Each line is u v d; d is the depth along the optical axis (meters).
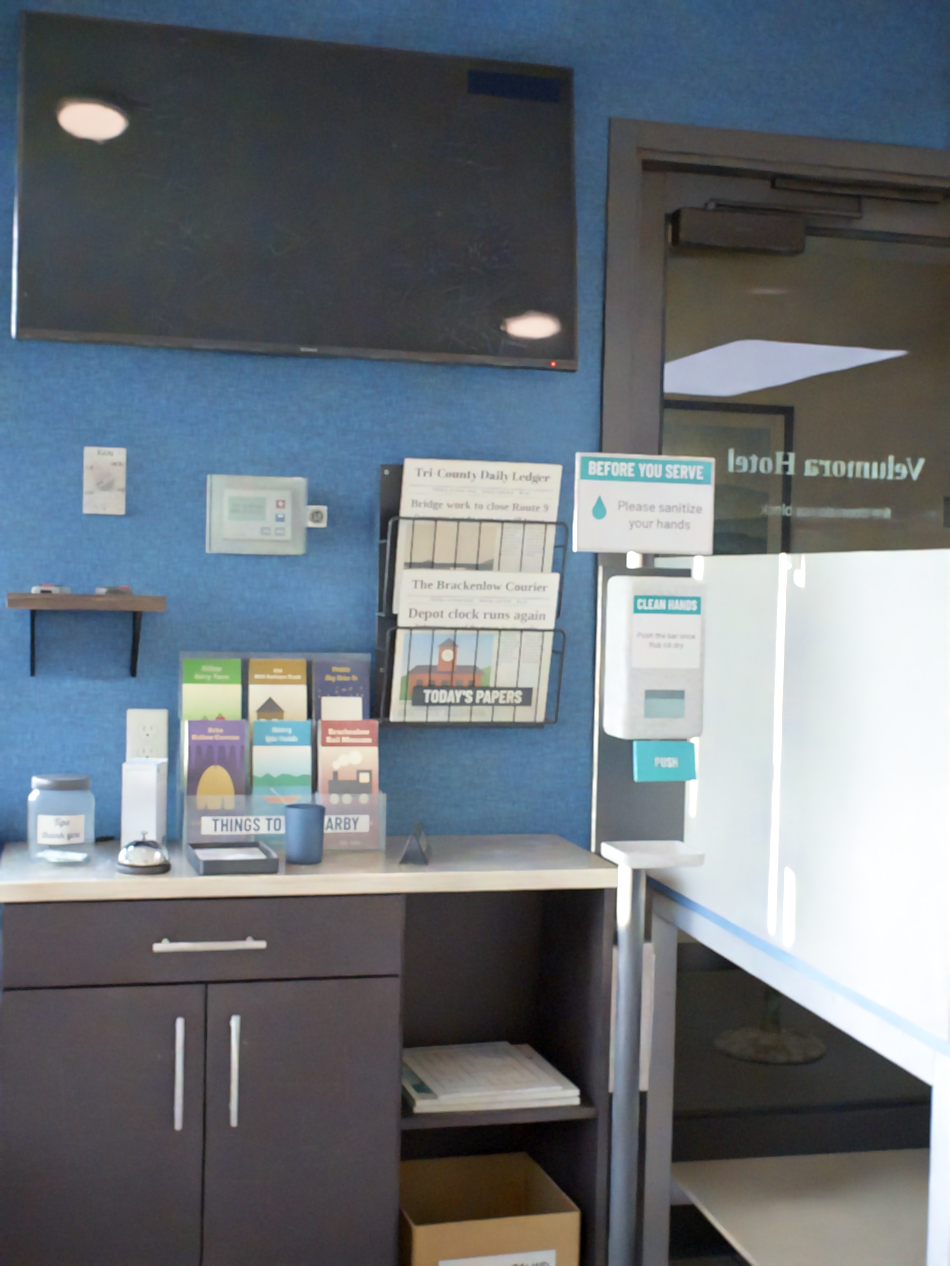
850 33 3.150
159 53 2.780
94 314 2.708
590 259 3.038
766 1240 2.722
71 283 2.704
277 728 2.820
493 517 2.894
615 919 3.098
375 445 2.951
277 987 2.560
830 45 3.141
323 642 2.941
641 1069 2.785
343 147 2.844
